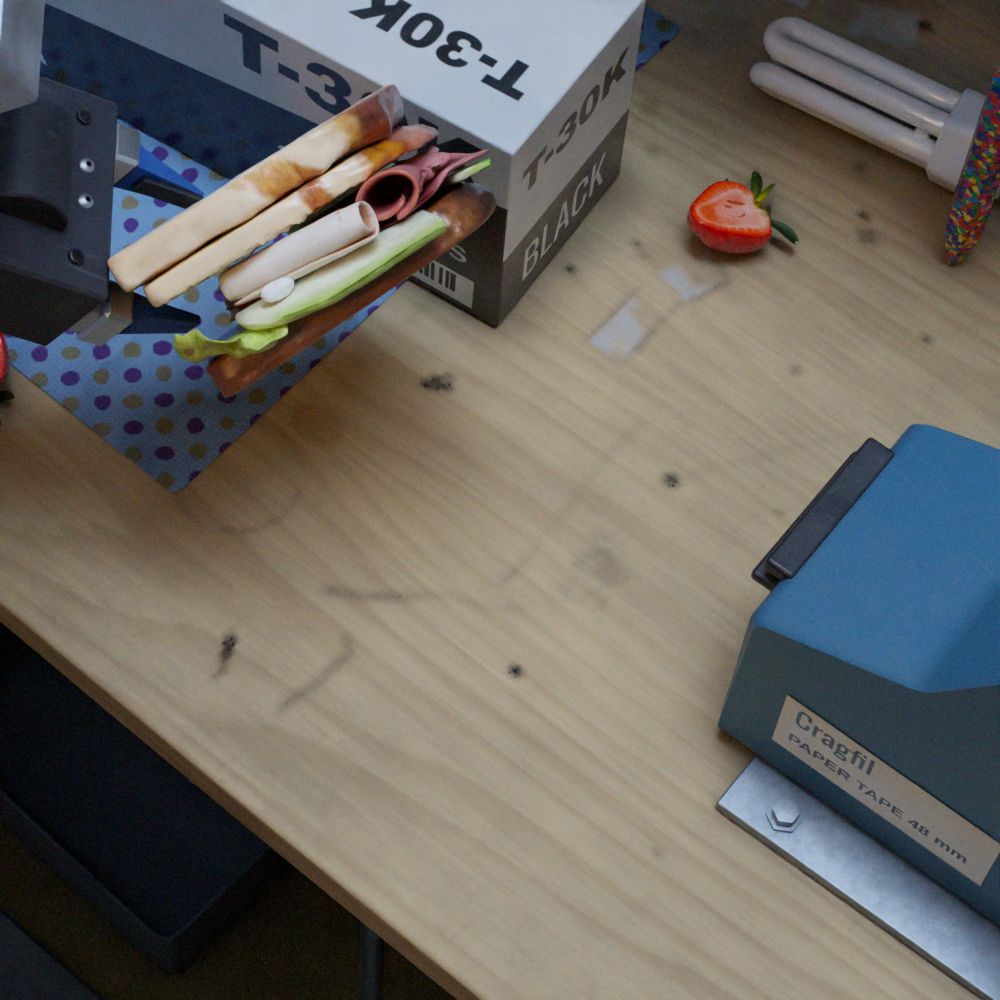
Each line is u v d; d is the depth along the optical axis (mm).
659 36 1230
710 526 1099
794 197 1187
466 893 1012
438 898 1010
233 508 1092
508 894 1012
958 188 1123
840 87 1177
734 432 1122
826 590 957
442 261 1125
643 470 1111
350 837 1021
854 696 950
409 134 946
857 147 1204
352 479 1102
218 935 1751
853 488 985
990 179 1107
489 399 1125
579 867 1019
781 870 1023
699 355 1141
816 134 1206
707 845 1026
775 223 1164
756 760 1039
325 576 1078
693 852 1025
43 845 1737
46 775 1807
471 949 1000
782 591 963
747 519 1101
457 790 1033
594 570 1086
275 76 1088
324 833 1021
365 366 1130
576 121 1084
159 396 1117
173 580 1074
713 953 1004
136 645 1058
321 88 1075
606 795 1035
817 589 958
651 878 1018
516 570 1084
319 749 1039
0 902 1765
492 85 1050
